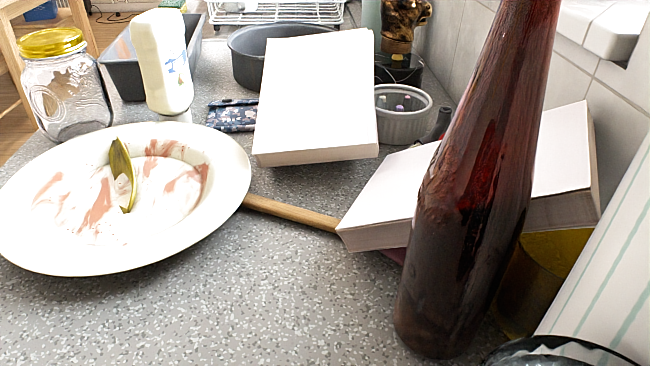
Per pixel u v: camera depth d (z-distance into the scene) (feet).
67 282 1.078
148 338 0.953
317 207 1.358
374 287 1.094
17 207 1.216
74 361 0.897
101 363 0.896
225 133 1.738
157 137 1.578
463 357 0.931
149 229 1.226
